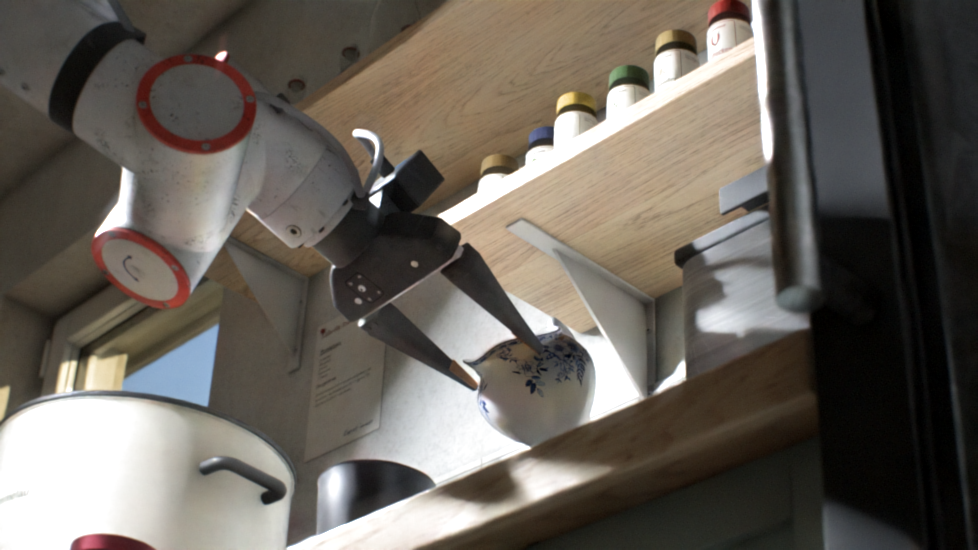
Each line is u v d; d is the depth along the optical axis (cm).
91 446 177.8
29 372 322.5
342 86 204.5
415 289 219.6
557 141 172.3
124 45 109.6
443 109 207.6
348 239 126.5
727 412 82.5
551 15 192.5
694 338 119.8
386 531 98.5
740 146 161.4
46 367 320.4
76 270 316.8
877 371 71.9
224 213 114.6
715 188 167.2
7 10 108.6
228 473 181.9
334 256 127.5
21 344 323.7
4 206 345.4
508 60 199.4
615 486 87.9
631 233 174.3
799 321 112.8
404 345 134.7
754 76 152.7
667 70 163.2
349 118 209.7
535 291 184.1
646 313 183.9
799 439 82.9
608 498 89.1
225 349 249.8
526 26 194.3
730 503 84.5
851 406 72.2
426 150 214.6
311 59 269.3
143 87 107.1
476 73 201.6
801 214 71.3
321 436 220.8
